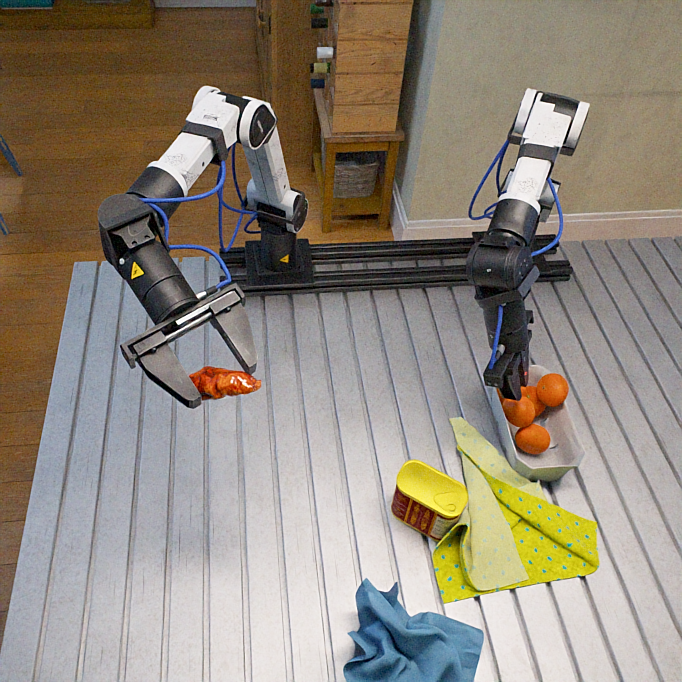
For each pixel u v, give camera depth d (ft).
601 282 4.478
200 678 2.759
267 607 2.957
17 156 9.504
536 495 3.302
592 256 4.586
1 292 7.763
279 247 4.017
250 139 2.973
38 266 8.069
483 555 3.094
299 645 2.859
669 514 3.335
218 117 2.856
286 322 4.071
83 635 2.887
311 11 7.755
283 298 4.203
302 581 3.039
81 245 8.344
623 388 3.845
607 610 3.010
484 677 2.806
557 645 2.903
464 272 4.279
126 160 9.550
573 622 2.969
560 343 4.052
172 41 11.947
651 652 2.909
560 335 4.094
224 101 2.947
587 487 3.415
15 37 11.803
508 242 2.863
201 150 2.776
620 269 4.548
